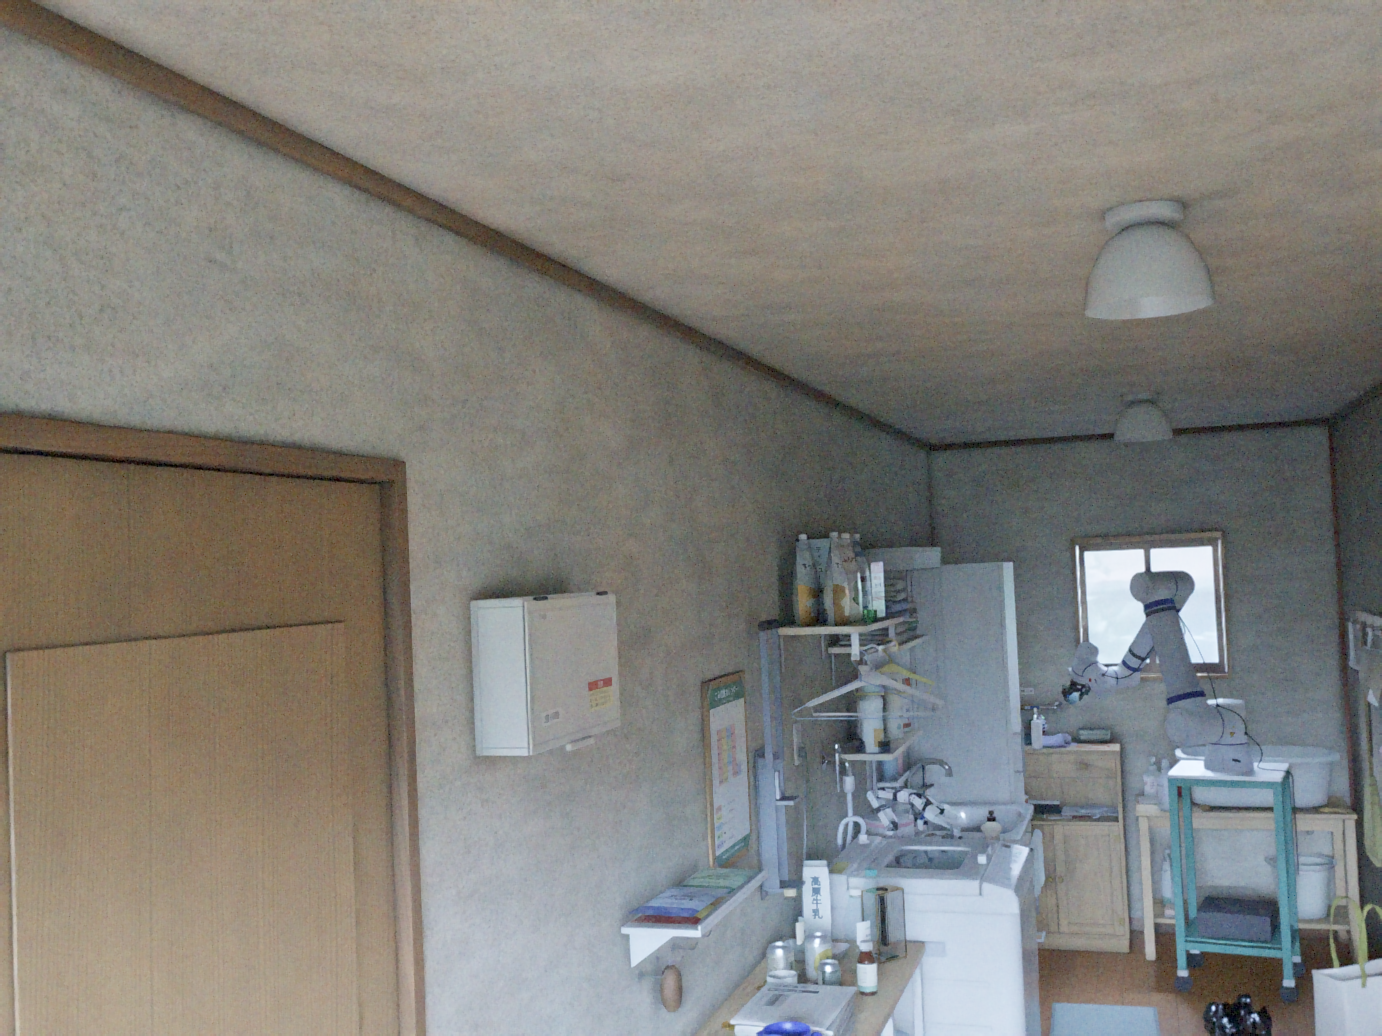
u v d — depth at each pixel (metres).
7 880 1.263
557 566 2.464
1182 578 5.887
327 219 1.808
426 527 2.017
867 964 3.249
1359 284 3.064
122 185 1.440
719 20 1.431
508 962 2.197
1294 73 1.668
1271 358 4.226
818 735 4.339
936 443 6.831
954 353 3.840
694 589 3.212
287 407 1.701
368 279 1.899
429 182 1.969
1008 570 5.961
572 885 2.453
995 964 3.726
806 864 3.762
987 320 3.325
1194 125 1.856
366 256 1.897
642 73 1.574
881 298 2.988
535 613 2.135
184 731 1.498
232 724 1.577
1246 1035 3.271
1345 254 2.736
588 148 1.843
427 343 2.049
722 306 3.001
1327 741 6.344
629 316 2.889
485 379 2.227
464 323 2.167
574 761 2.491
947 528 6.910
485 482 2.208
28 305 1.308
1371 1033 4.612
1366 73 1.679
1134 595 5.894
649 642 2.901
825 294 2.916
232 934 1.558
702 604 3.265
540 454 2.418
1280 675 6.413
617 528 2.757
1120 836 6.250
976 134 1.855
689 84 1.616
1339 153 2.021
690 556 3.197
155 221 1.486
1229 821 6.024
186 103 1.523
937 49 1.539
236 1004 1.558
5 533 1.282
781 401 4.107
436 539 2.044
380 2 1.350
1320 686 6.359
